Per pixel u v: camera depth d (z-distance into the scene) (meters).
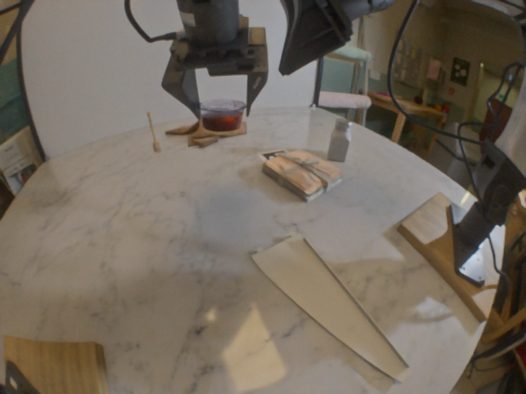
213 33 0.131
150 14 0.400
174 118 0.686
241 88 0.729
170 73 0.166
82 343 0.098
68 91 0.404
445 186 0.375
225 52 0.144
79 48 0.338
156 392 0.094
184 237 0.246
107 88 0.489
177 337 0.144
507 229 0.389
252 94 0.195
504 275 0.120
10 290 0.098
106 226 0.248
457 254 0.180
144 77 0.538
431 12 1.137
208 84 0.664
